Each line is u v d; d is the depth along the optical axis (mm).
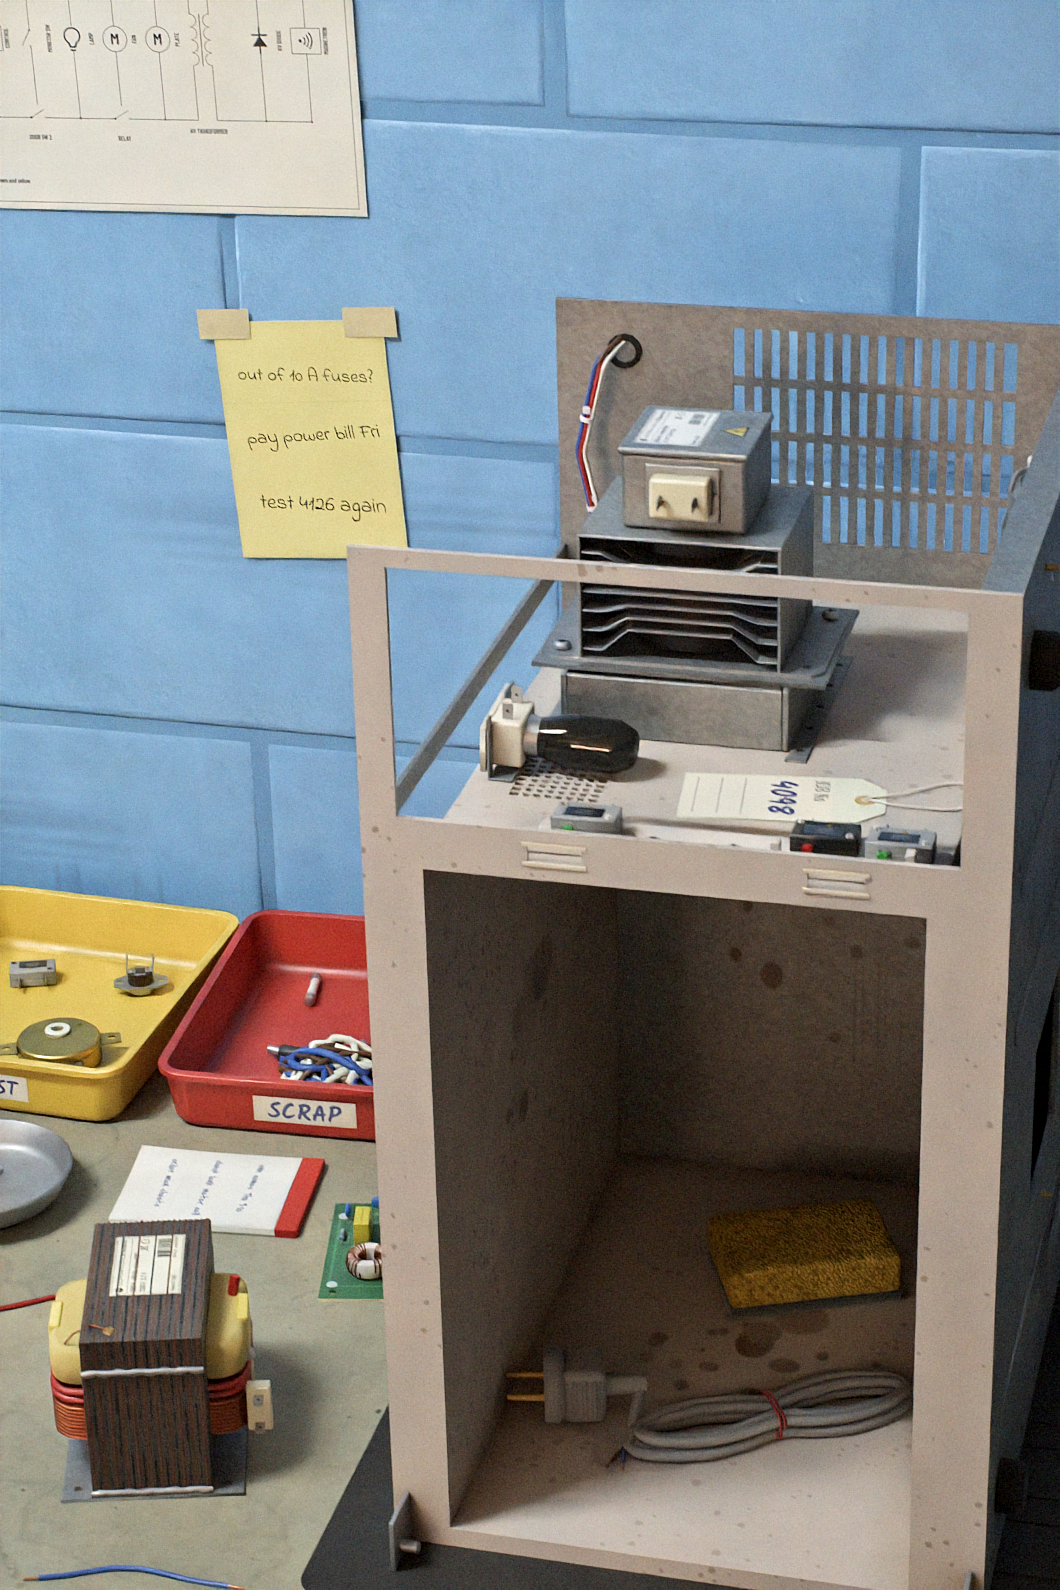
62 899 2167
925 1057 1450
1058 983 1671
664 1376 1728
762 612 1579
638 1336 1760
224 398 2059
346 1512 1650
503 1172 1662
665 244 1951
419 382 2025
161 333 2054
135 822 2204
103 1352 1634
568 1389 1677
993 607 1358
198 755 2171
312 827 2172
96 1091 1975
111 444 2094
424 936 1489
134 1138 1975
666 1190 1886
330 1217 1894
